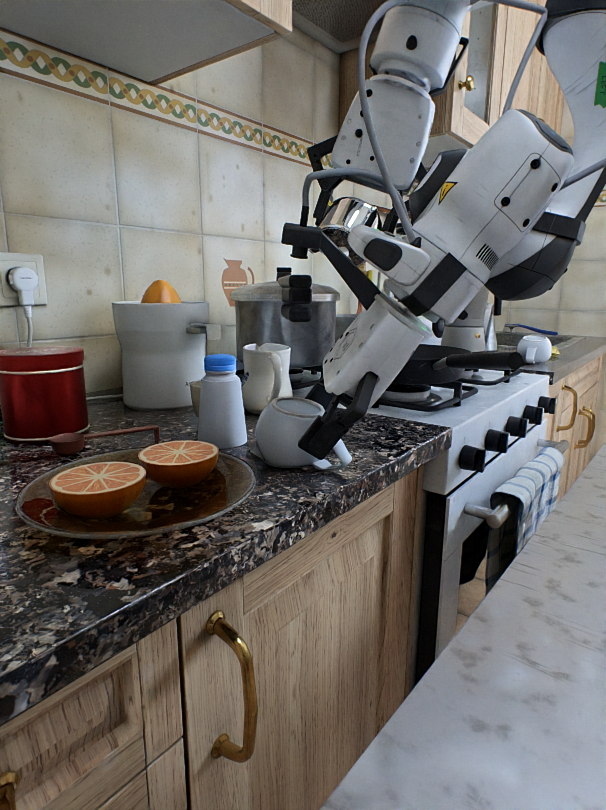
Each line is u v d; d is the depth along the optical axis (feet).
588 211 1.718
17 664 0.859
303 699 1.873
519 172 1.352
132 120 3.048
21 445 2.032
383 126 1.860
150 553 1.215
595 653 1.230
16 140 2.570
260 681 1.667
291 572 1.689
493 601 1.432
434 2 1.707
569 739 0.995
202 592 1.180
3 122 2.513
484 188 1.382
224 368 1.968
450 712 1.057
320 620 1.889
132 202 3.125
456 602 2.737
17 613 0.991
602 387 6.823
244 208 3.866
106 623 0.982
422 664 2.740
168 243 3.373
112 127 2.958
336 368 1.633
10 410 2.025
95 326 3.047
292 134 4.175
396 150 1.872
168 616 1.107
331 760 2.123
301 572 1.737
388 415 2.629
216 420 1.979
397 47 1.756
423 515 2.571
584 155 1.713
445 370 2.697
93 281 2.997
